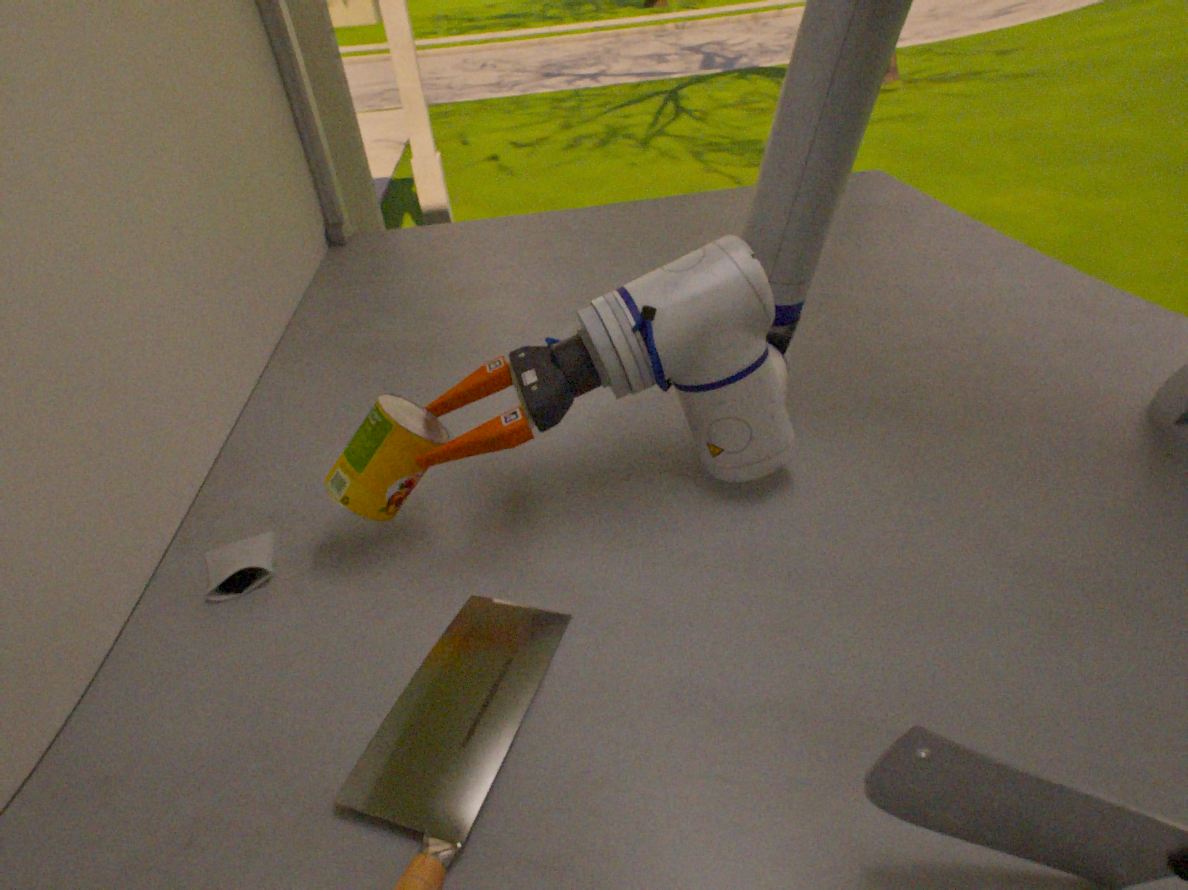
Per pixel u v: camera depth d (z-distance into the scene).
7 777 0.559
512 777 0.530
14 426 0.596
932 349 0.996
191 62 1.038
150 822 0.530
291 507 0.822
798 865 0.465
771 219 0.711
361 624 0.666
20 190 0.656
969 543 0.686
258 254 1.166
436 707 0.575
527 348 0.717
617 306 0.649
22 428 0.603
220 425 0.944
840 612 0.630
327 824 0.514
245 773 0.552
